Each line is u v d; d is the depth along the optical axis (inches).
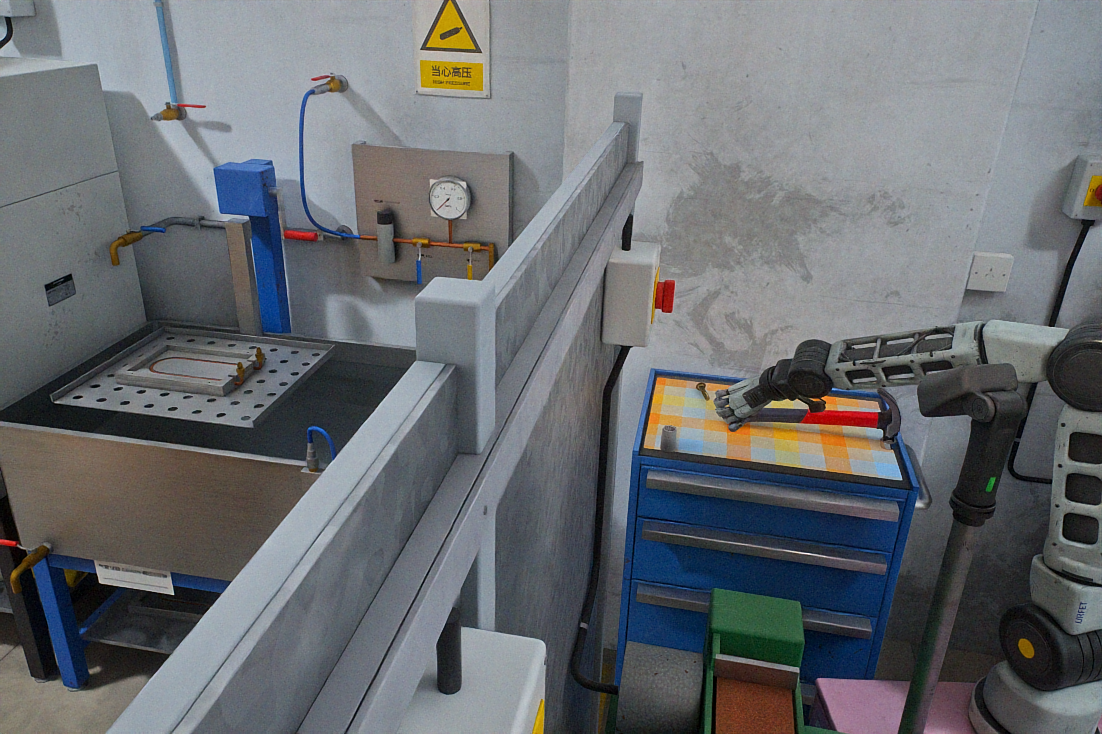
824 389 58.81
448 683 18.59
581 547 51.16
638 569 72.03
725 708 45.41
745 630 48.22
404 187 88.51
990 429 40.91
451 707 18.41
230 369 84.42
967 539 43.68
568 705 53.51
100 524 80.01
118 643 89.49
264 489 74.38
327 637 14.28
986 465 41.62
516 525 29.81
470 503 19.09
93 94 89.25
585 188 37.12
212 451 73.46
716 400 65.91
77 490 78.82
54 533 81.67
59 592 86.34
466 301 19.50
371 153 87.74
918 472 71.76
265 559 13.45
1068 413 49.72
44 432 75.99
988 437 41.07
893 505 64.17
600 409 53.36
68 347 89.48
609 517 63.60
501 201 87.00
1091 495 50.70
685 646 74.32
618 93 51.57
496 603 27.85
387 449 16.54
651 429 71.32
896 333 56.24
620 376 58.78
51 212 85.31
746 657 48.77
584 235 38.36
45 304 85.80
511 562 29.64
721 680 47.16
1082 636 52.93
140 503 77.94
